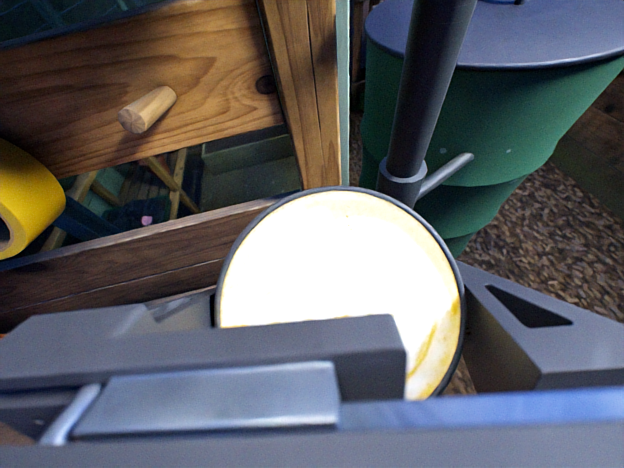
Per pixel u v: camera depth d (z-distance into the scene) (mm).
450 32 162
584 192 1383
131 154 209
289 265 79
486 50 293
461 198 475
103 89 166
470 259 1258
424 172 277
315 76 182
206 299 80
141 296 432
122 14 145
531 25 301
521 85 293
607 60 275
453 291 76
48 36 141
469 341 79
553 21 298
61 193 205
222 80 176
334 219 80
